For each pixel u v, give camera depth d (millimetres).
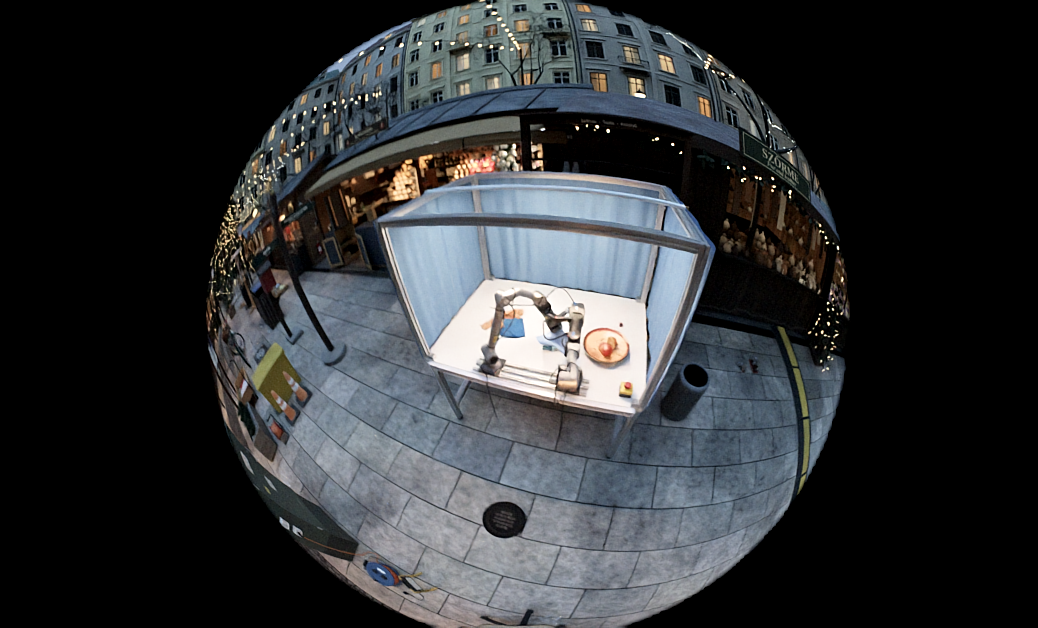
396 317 3295
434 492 1624
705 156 1505
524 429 2073
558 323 1577
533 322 1848
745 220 4124
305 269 5001
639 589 798
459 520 1455
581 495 1597
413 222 980
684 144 1463
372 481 1617
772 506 794
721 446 1661
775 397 1839
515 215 857
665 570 889
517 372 1497
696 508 1287
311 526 644
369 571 756
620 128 1607
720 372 2293
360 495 1480
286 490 797
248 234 5275
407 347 2856
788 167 949
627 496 1535
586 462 1810
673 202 983
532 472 1775
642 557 1078
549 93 2823
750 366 2267
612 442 1733
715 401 2040
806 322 2290
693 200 2298
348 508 1336
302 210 1737
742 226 4247
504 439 2007
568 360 1044
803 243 2246
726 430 1772
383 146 3190
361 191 5051
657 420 2011
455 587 944
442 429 2077
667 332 1156
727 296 2832
